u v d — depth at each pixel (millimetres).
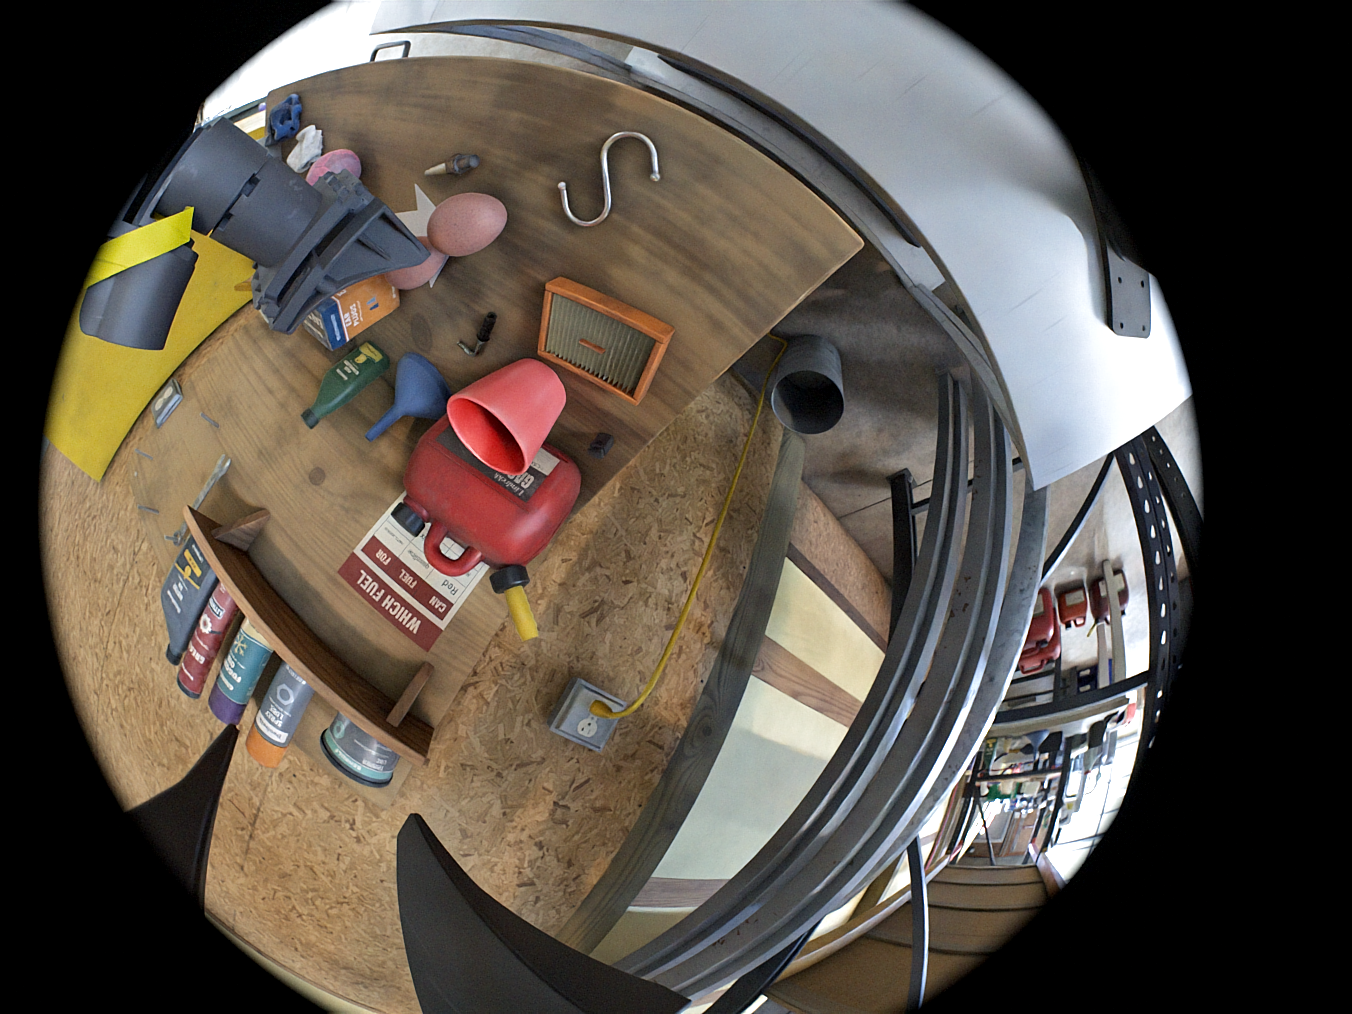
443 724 428
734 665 715
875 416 936
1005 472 317
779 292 180
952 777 267
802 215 131
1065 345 70
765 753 823
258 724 200
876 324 716
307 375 454
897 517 945
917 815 270
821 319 809
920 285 462
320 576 390
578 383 337
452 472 368
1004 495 308
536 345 318
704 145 118
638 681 599
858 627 1227
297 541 384
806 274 160
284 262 85
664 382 288
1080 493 430
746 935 164
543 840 405
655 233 184
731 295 199
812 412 927
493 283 272
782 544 920
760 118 348
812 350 796
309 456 428
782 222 141
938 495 533
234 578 235
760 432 1036
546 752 481
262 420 387
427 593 468
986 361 247
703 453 876
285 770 247
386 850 272
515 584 389
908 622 460
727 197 143
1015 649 300
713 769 740
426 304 329
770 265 168
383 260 150
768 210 139
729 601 755
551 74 89
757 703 872
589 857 417
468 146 150
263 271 86
